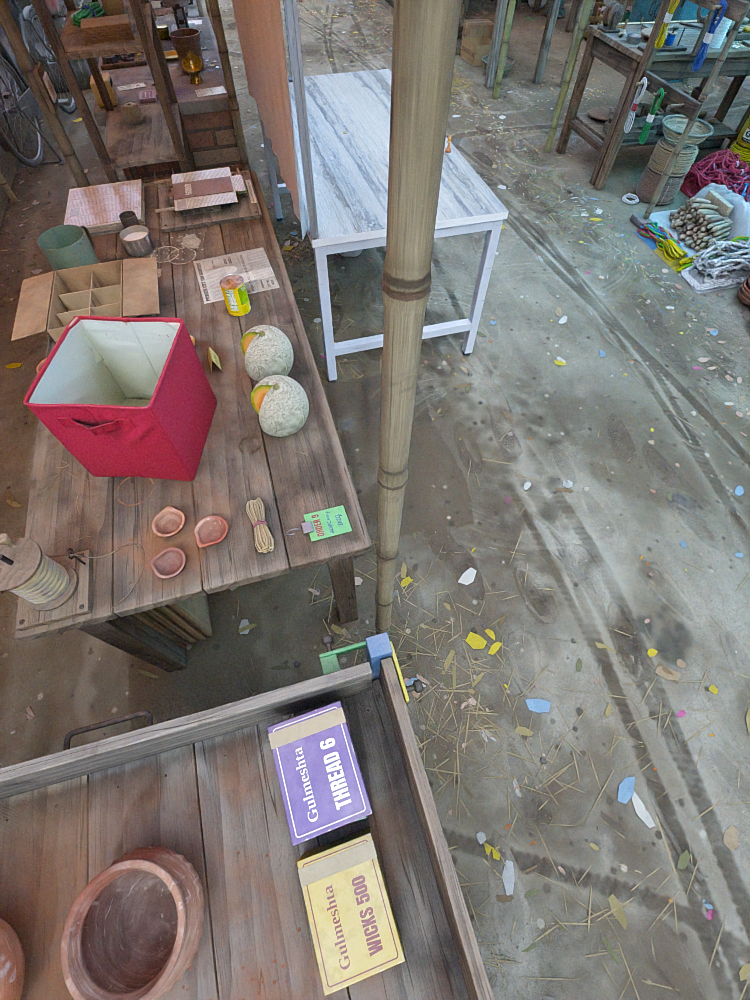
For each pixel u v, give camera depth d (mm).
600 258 3026
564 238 3141
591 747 1553
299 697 773
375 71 2662
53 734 1550
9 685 1628
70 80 1617
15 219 3213
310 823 678
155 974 681
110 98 2186
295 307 1518
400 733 744
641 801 1469
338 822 679
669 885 1357
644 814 1450
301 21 5654
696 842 1415
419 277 397
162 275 1604
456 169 2037
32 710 1587
